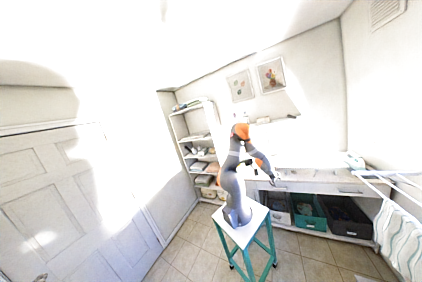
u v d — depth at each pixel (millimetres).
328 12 811
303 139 1346
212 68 1497
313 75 1119
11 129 615
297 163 1073
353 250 919
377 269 772
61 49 535
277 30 936
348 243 976
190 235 1534
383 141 727
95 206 926
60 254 704
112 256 951
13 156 614
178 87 1923
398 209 379
